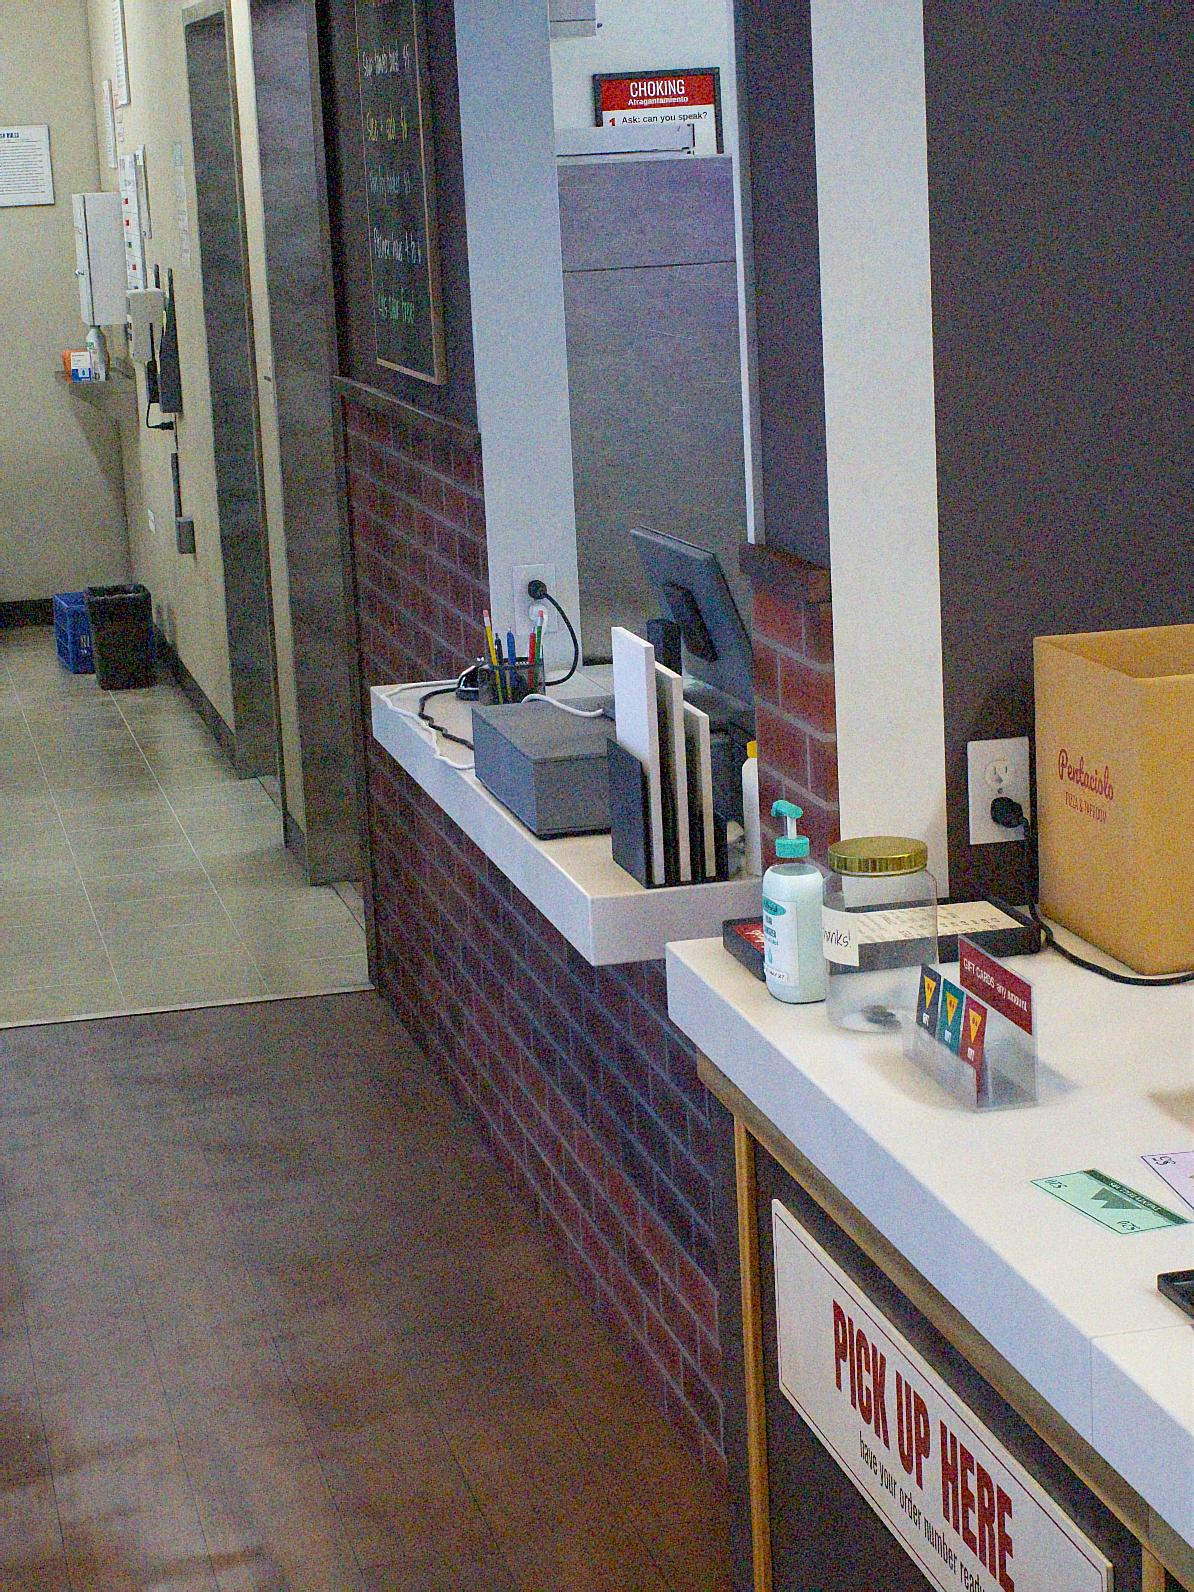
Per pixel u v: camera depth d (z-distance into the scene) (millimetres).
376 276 6134
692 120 7898
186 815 8965
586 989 4870
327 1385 4797
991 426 3492
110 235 11682
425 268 5612
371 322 6375
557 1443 4542
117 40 11091
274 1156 5898
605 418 5391
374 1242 5410
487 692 5019
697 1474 4414
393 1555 4210
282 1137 6009
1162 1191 2628
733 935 3422
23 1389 4842
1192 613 3582
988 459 3498
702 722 3799
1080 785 3399
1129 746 3251
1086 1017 3140
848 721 3516
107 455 12711
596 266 5342
